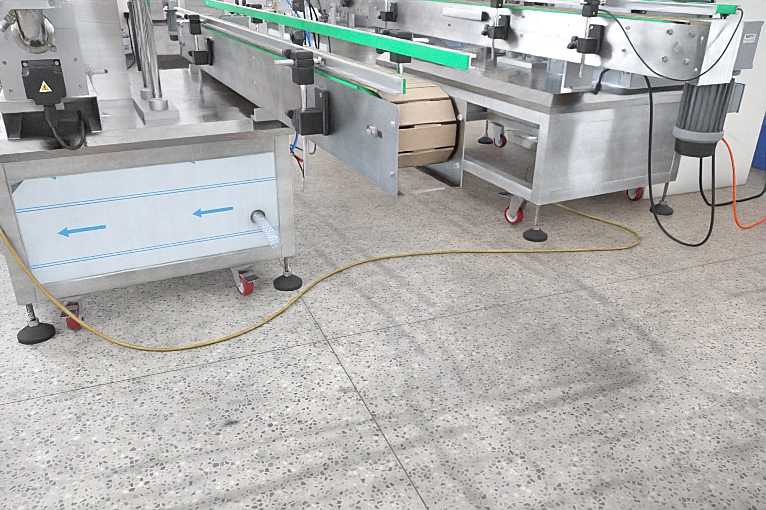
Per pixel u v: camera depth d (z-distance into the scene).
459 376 1.514
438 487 1.187
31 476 1.199
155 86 1.657
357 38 1.326
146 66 1.785
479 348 1.627
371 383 1.483
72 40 1.451
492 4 2.336
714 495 1.178
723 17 1.830
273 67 1.500
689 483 1.205
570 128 2.162
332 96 1.194
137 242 1.660
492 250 2.177
